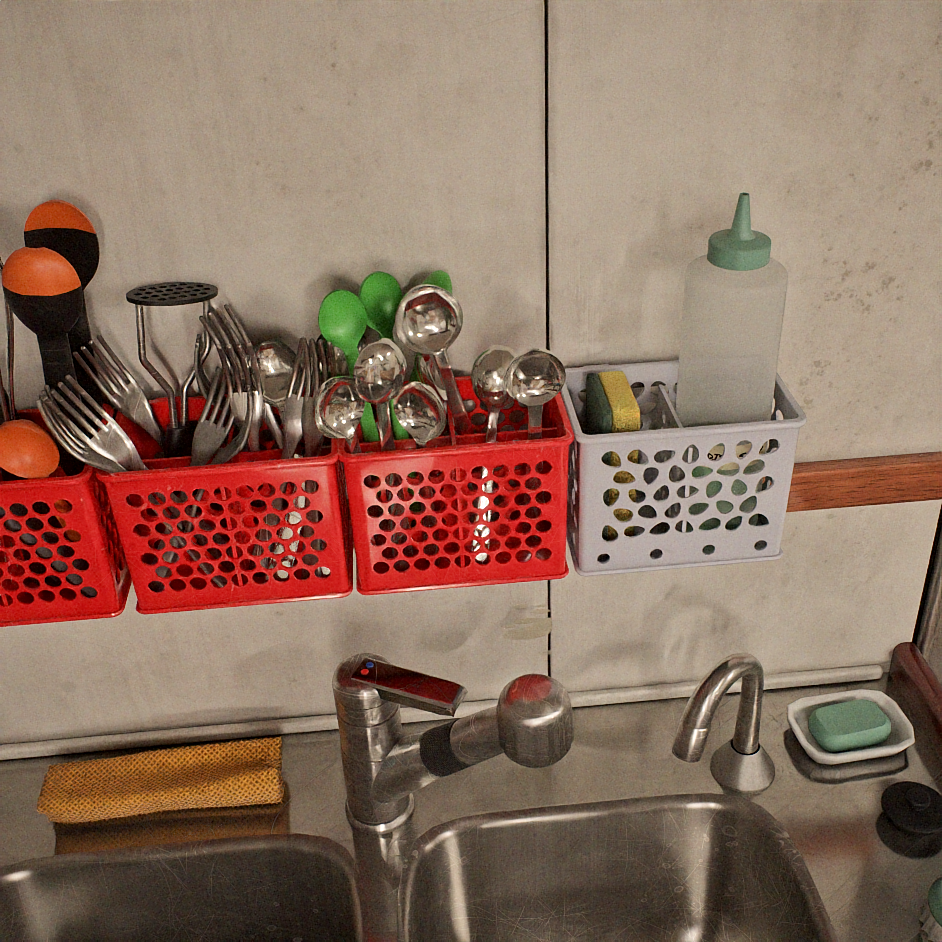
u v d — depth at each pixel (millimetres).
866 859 962
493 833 1020
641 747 1083
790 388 971
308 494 835
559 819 1020
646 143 847
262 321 896
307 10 778
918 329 951
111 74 789
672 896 1080
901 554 1079
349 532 958
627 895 1075
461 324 843
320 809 1033
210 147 821
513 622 1082
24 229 800
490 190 857
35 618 877
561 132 837
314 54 794
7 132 803
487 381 859
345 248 870
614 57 812
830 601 1102
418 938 978
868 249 909
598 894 1072
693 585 1076
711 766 1054
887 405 989
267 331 901
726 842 1040
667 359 945
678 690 1131
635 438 829
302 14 779
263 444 926
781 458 856
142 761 1038
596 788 1041
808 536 1057
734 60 820
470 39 798
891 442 1010
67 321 768
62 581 859
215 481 821
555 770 1062
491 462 834
